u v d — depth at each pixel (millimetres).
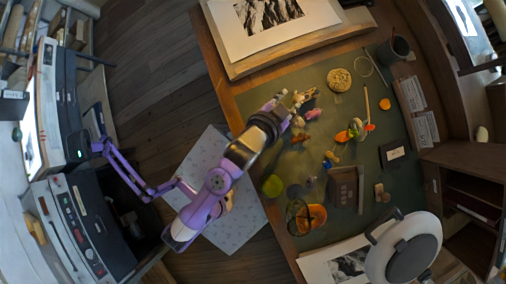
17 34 577
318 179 557
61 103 805
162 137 1442
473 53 419
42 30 949
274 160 572
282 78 557
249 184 757
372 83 519
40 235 445
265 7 521
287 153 566
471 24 402
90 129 1283
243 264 1408
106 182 1481
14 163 618
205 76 1367
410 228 246
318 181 557
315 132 552
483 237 276
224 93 584
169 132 1430
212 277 1463
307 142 556
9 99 450
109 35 1507
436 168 419
